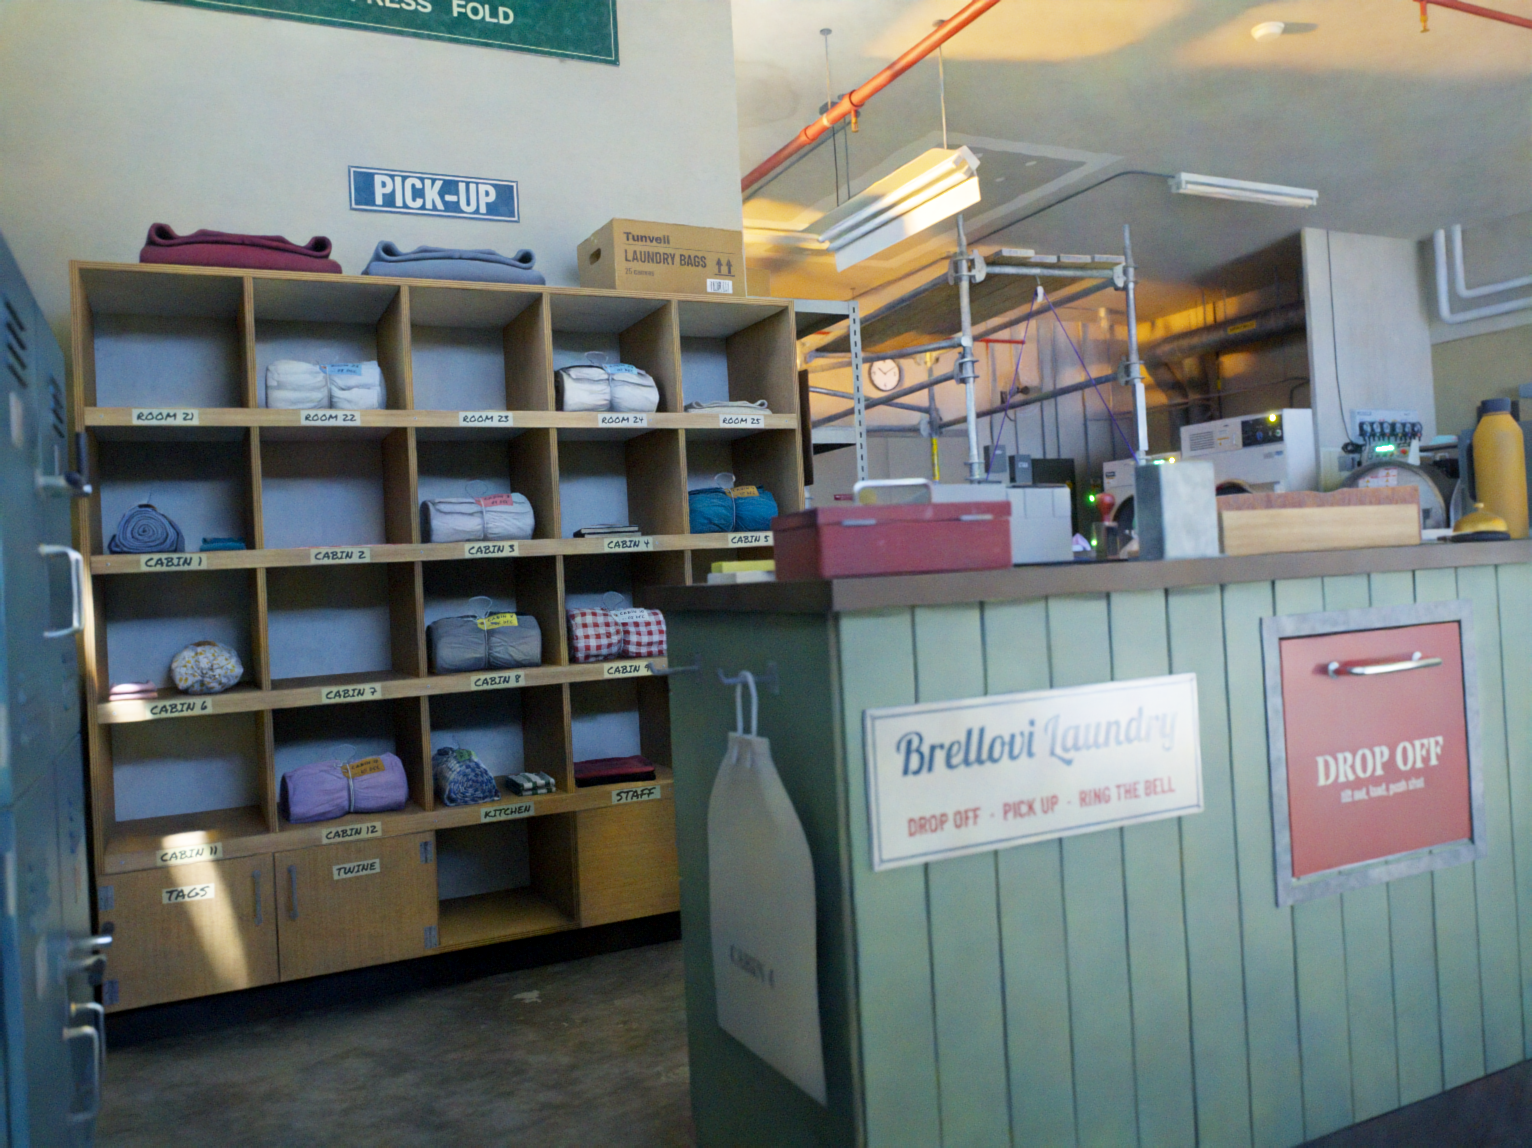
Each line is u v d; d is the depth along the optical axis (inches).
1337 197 319.92
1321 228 350.46
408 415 109.35
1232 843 62.36
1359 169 296.84
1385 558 66.72
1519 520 86.81
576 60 135.99
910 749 53.74
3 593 45.84
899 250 350.46
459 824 109.91
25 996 46.37
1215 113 253.91
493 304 119.32
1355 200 323.55
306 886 103.70
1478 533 74.70
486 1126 81.17
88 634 97.92
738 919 59.26
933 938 54.18
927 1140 53.64
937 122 250.97
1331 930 65.29
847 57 216.77
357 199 125.08
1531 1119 72.50
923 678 54.48
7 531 47.59
